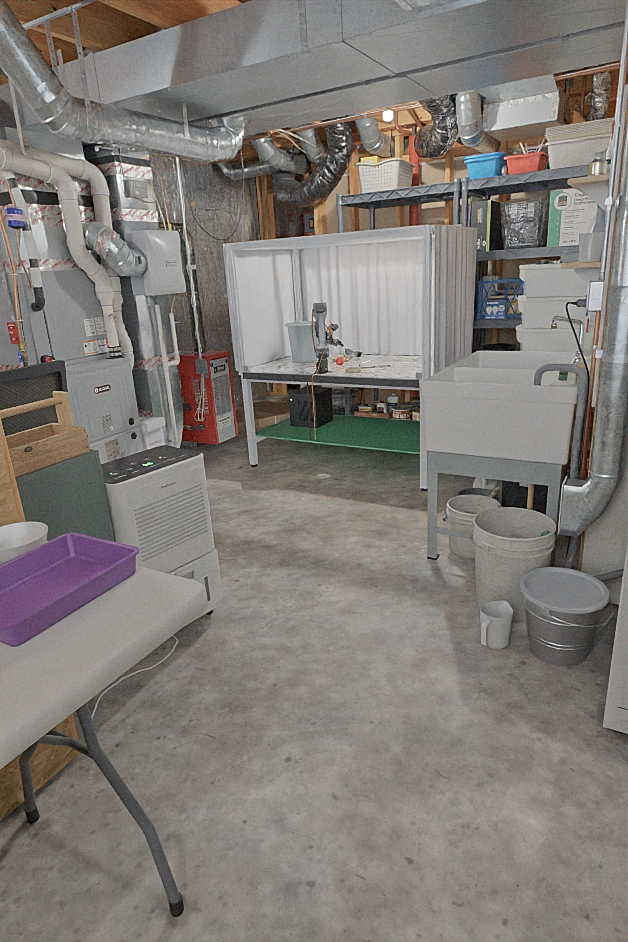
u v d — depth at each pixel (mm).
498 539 2175
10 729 844
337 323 4485
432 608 2398
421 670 2038
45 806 1597
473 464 2531
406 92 2778
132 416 3693
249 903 1320
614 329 1921
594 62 2505
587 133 3358
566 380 2320
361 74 2475
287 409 5502
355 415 4782
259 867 1399
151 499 2050
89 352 3531
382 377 3507
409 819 1496
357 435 4043
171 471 2097
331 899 1318
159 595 1175
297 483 3887
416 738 1749
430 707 1867
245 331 4096
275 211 6394
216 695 1978
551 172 3509
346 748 1728
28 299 3155
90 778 1678
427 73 2514
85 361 3517
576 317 2991
